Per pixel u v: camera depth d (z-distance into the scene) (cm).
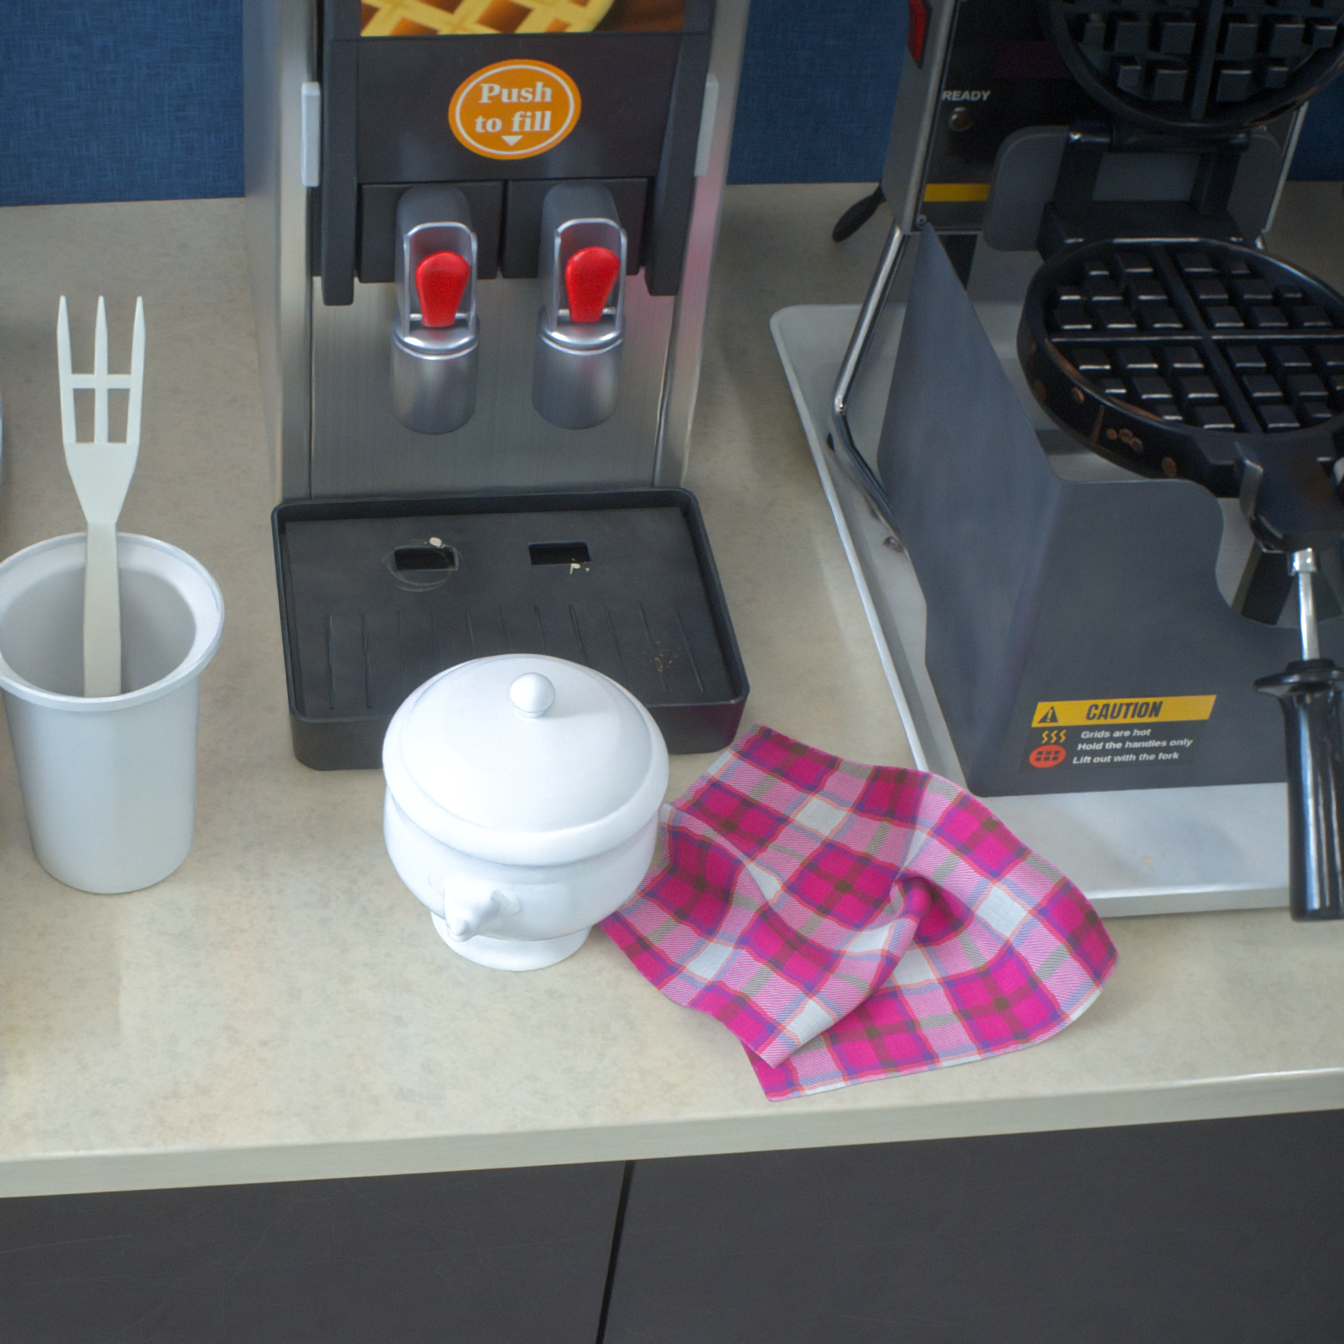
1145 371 120.1
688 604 126.7
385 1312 122.9
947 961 115.4
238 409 141.6
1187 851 119.0
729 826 120.7
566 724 107.2
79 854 114.7
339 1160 109.0
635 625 125.5
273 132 114.7
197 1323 122.1
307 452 128.3
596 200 115.7
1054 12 116.5
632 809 106.6
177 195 156.1
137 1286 119.2
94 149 153.1
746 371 145.4
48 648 114.6
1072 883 113.4
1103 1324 130.8
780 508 137.1
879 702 127.0
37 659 114.5
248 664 127.6
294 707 119.8
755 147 157.4
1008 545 113.3
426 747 107.3
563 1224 118.7
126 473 110.7
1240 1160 120.6
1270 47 118.9
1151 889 113.8
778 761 123.8
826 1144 111.6
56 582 112.5
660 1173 116.4
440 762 106.6
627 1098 109.8
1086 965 112.2
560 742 106.6
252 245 143.2
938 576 124.0
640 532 130.4
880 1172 118.1
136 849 114.6
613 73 111.3
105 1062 110.3
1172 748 119.6
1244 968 115.7
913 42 129.0
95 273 150.3
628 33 109.5
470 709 107.9
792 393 139.2
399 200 116.5
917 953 115.6
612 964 114.9
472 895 107.3
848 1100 110.0
